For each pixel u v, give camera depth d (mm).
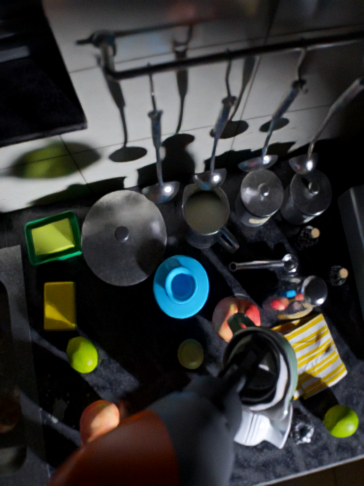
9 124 606
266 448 847
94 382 864
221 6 444
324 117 784
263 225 924
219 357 876
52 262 895
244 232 921
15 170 725
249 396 576
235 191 936
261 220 865
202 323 887
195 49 509
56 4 391
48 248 878
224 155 871
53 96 614
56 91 616
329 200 828
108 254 815
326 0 463
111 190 930
